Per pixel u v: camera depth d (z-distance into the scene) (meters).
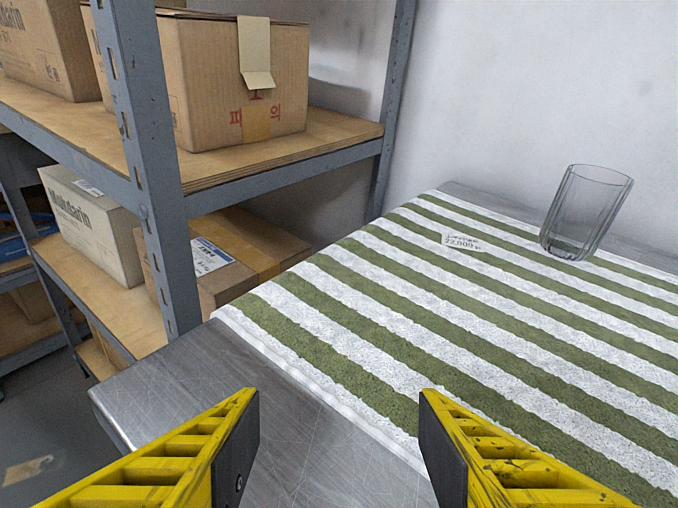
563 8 0.472
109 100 0.566
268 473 0.216
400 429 0.242
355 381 0.271
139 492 0.065
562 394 0.276
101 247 0.828
